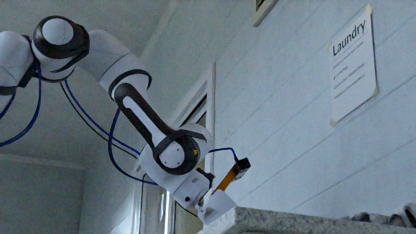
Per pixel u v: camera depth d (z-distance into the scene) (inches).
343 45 71.21
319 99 74.91
